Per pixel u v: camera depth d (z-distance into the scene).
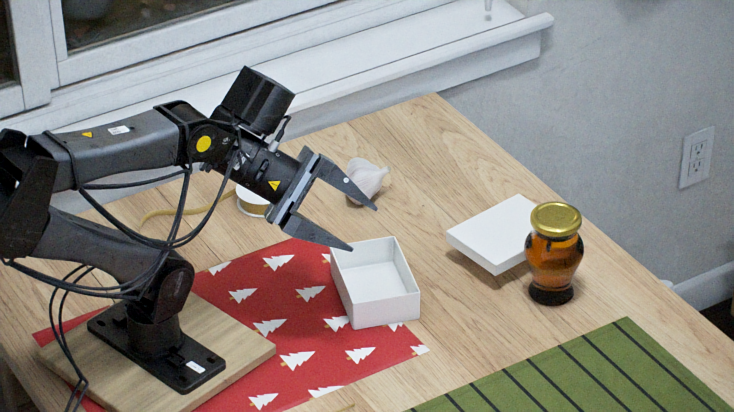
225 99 2.165
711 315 3.494
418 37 2.806
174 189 2.572
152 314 2.192
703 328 2.311
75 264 2.435
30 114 2.573
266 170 2.170
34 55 2.533
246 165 2.166
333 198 2.550
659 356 2.266
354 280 2.394
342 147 2.653
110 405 2.185
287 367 2.259
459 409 2.192
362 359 2.270
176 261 2.175
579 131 3.063
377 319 2.314
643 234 3.305
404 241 2.467
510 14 2.859
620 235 3.270
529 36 2.864
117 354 2.258
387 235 2.478
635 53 3.035
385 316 2.315
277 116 2.169
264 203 2.502
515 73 2.907
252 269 2.421
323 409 2.197
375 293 2.372
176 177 2.629
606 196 3.192
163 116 2.093
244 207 2.524
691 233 3.381
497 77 2.890
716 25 3.108
